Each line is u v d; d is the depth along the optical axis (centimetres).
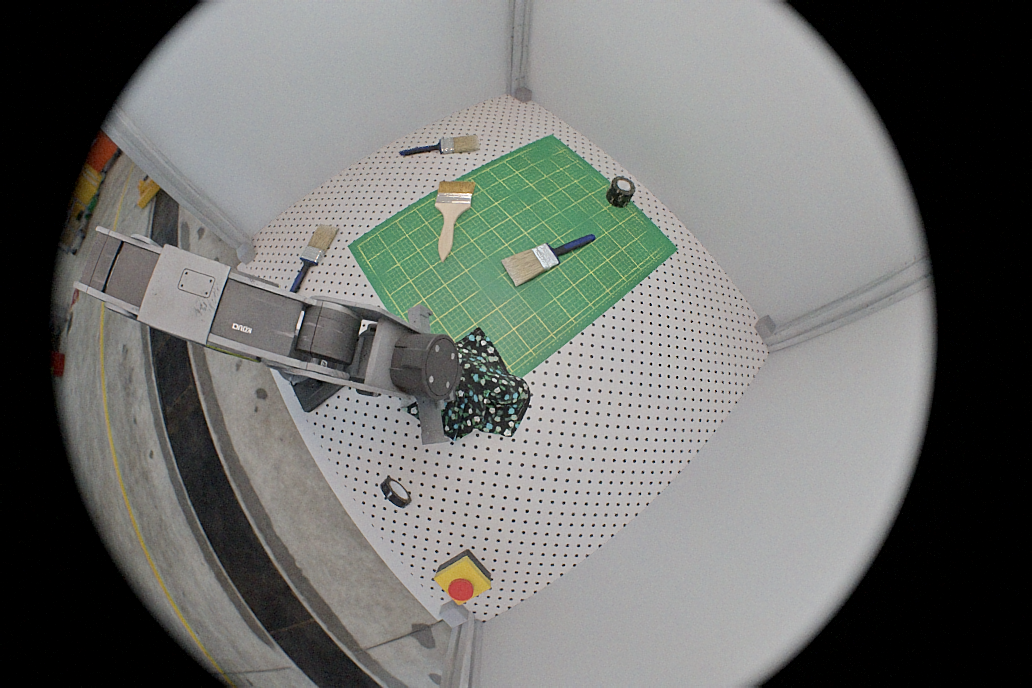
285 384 53.7
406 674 87.2
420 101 64.8
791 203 35.7
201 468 114.5
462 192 64.0
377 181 67.1
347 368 28.7
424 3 39.6
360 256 60.7
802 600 10.0
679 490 43.7
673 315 57.4
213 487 112.1
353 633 94.1
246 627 86.0
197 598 86.2
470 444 50.9
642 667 16.1
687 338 56.1
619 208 64.3
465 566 40.2
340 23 34.7
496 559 45.0
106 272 11.6
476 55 59.9
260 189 55.3
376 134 65.9
